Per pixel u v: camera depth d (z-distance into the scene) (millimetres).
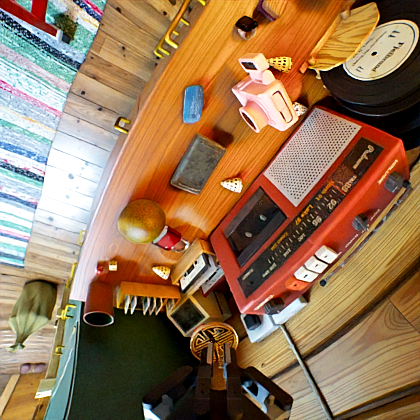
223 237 434
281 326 480
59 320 1173
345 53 248
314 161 318
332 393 335
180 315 559
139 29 691
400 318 296
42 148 827
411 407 252
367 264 378
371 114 259
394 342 291
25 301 1110
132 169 335
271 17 242
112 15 636
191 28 236
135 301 467
